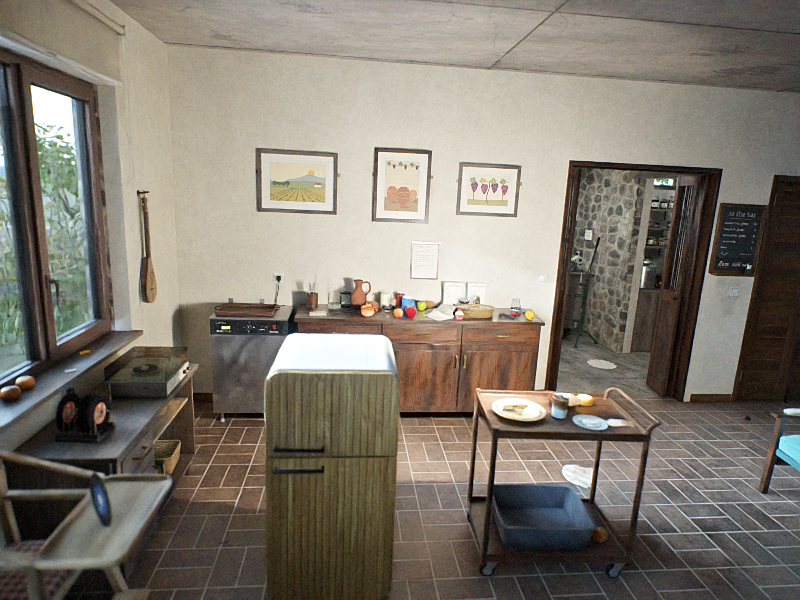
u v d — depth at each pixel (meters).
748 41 2.985
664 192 8.261
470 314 3.919
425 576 2.441
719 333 4.649
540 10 2.647
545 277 4.349
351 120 3.924
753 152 4.318
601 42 3.135
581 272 6.335
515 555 2.407
